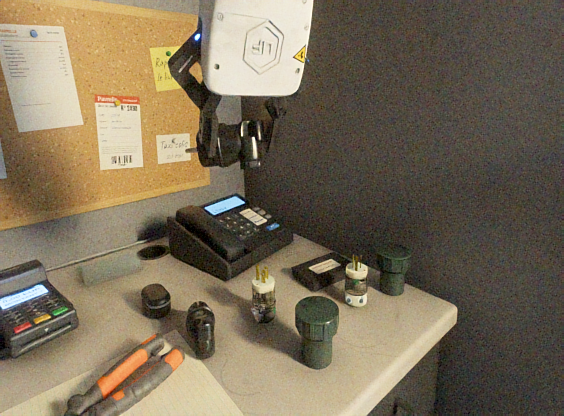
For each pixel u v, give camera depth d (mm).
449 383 658
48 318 512
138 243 843
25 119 683
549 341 529
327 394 437
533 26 486
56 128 717
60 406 432
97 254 790
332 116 765
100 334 550
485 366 604
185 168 912
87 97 744
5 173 676
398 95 643
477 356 611
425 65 599
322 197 825
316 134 808
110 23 752
